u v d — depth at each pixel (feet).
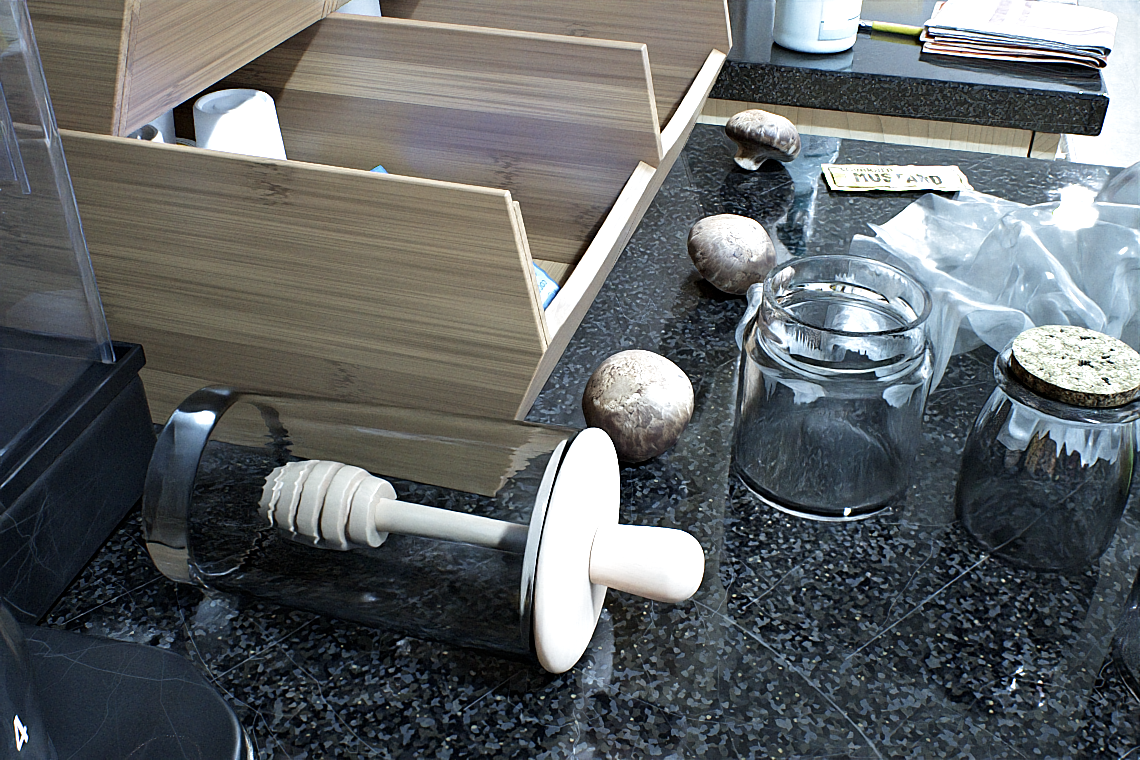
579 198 1.910
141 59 1.388
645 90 1.776
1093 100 2.762
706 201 2.251
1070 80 2.842
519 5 2.382
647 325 1.862
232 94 1.839
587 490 1.148
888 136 2.977
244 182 1.359
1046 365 1.292
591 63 1.778
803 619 1.325
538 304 1.348
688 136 2.426
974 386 1.723
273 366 1.503
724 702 1.224
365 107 1.937
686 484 1.527
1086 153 10.101
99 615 1.322
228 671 1.254
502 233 1.291
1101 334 1.347
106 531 1.379
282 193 1.351
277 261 1.408
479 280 1.334
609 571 1.188
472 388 1.424
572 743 1.178
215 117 1.750
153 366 1.569
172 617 1.320
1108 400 1.255
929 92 2.852
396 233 1.334
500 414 1.433
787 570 1.392
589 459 1.161
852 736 1.188
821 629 1.312
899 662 1.272
